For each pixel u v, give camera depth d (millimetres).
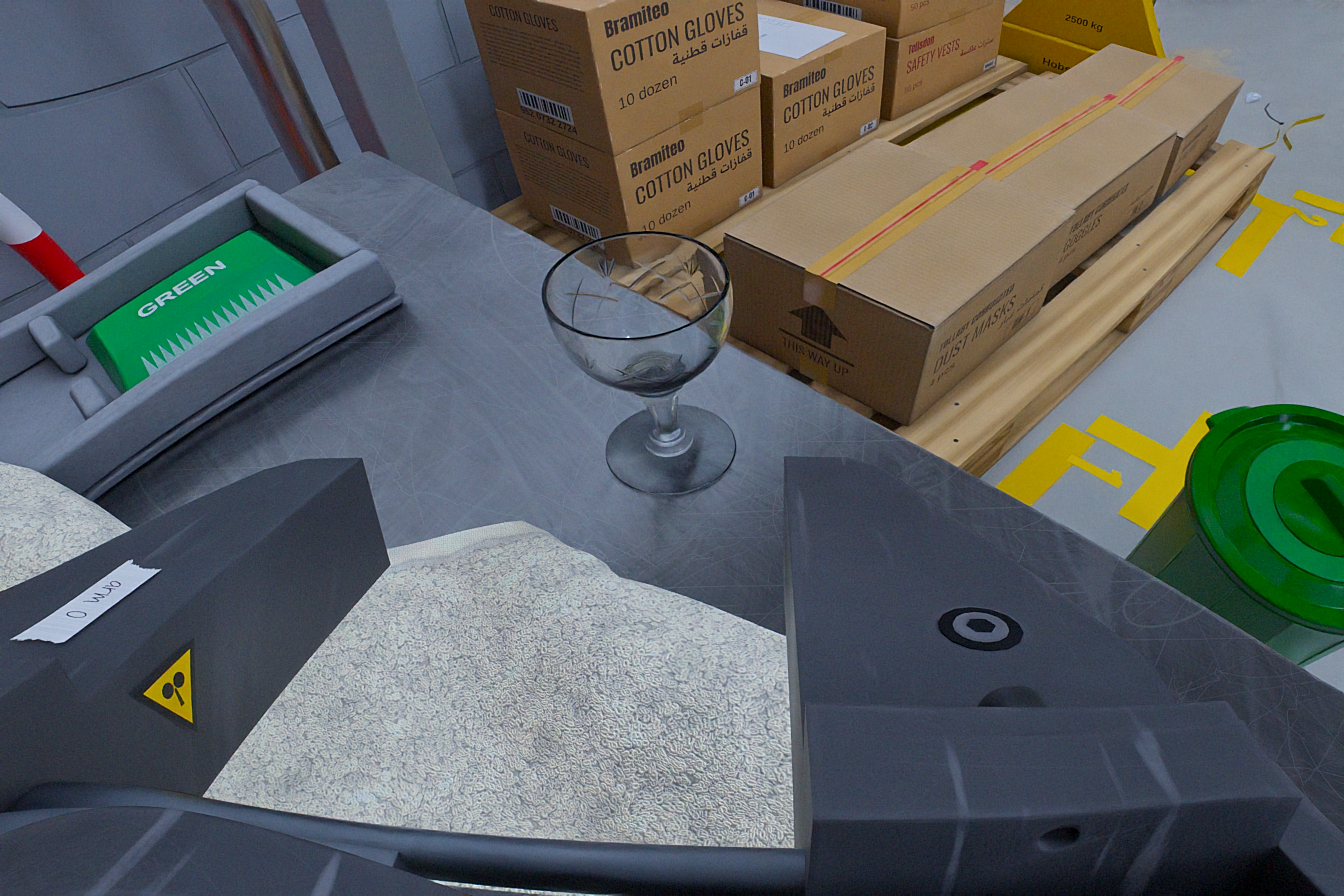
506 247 352
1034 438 1222
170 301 310
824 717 62
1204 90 1345
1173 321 1356
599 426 283
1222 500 730
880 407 1085
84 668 78
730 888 60
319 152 1000
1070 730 59
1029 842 53
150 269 342
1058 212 1016
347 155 1261
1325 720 197
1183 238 1287
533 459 276
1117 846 53
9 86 890
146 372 297
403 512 266
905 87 1502
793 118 1345
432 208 376
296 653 116
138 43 930
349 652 227
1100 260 1260
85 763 72
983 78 1662
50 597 93
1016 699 64
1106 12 1500
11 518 221
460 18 1224
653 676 199
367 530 139
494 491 269
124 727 78
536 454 278
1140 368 1294
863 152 1130
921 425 1078
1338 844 52
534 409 291
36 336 304
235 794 204
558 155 1224
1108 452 1195
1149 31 1470
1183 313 1367
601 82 1021
